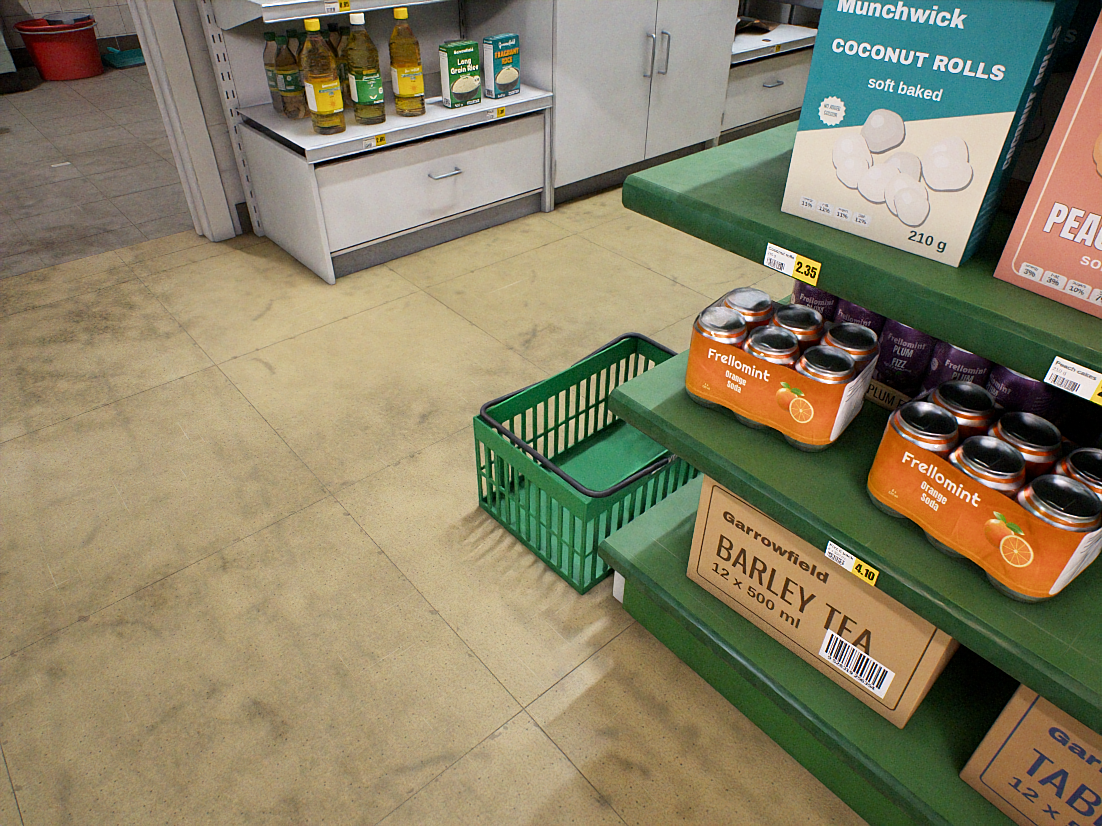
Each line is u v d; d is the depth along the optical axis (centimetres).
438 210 229.9
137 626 121.4
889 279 61.4
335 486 148.2
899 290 60.8
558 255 232.6
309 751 104.8
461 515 142.0
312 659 116.7
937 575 72.3
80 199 266.6
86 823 96.9
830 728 90.3
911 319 60.8
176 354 186.1
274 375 179.0
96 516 141.1
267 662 116.2
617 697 111.8
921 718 91.3
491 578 129.8
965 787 84.6
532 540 136.3
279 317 200.9
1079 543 63.6
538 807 98.9
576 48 232.4
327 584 128.5
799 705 92.8
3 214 255.4
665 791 100.7
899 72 59.3
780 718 101.5
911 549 75.0
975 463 68.1
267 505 143.8
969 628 68.5
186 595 126.4
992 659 67.8
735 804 99.4
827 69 63.2
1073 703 63.2
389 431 162.2
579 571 124.2
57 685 112.8
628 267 226.2
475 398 172.1
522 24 234.3
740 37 306.7
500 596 126.7
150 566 131.5
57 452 155.9
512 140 236.3
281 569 131.1
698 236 75.0
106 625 121.5
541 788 100.9
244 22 191.3
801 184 69.3
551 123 242.4
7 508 142.7
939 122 58.7
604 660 116.8
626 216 257.4
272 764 103.3
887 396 92.6
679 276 221.7
